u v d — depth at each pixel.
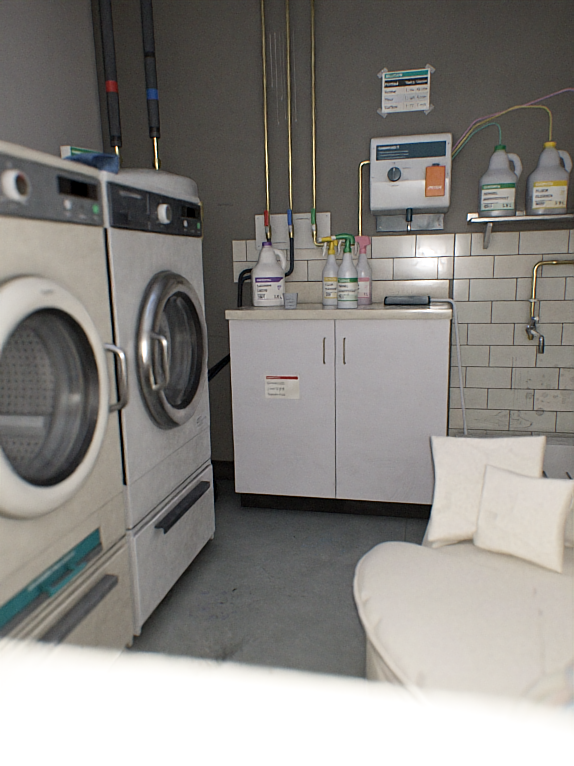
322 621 1.947
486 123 2.669
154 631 1.915
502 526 1.548
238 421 2.711
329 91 2.777
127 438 1.743
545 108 2.522
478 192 2.728
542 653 1.209
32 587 1.343
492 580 1.469
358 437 2.609
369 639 1.387
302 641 1.847
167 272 1.956
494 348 2.836
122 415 1.723
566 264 2.704
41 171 1.324
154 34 2.892
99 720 0.279
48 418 1.447
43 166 1.332
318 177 2.860
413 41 2.668
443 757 0.255
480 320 2.825
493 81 2.633
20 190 1.222
